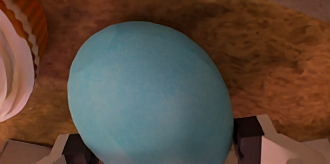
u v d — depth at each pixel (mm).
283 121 175
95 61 109
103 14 146
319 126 175
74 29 152
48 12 148
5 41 113
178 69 109
